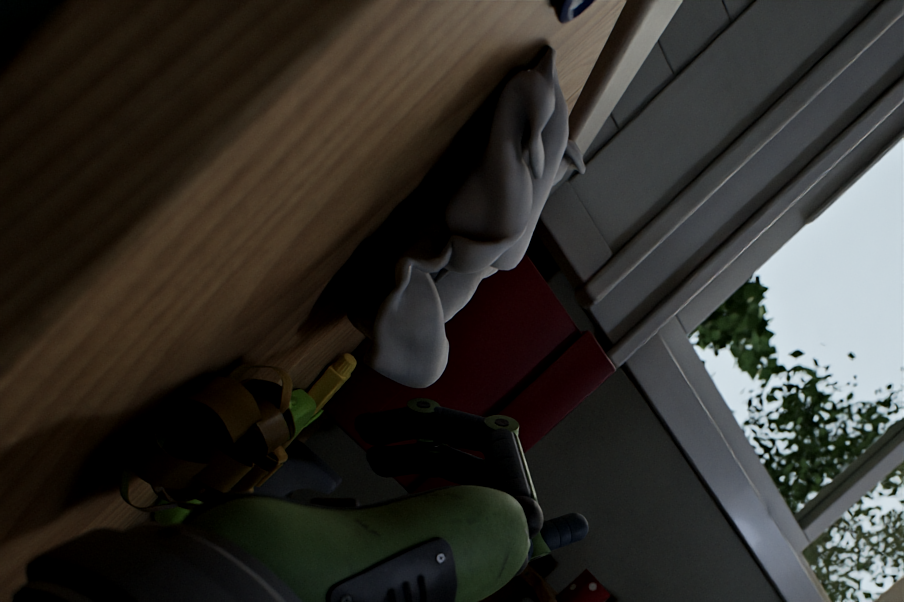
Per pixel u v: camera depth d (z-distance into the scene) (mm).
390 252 230
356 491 639
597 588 678
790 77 535
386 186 165
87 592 97
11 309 93
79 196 90
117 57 85
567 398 397
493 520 173
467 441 232
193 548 110
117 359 123
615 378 678
